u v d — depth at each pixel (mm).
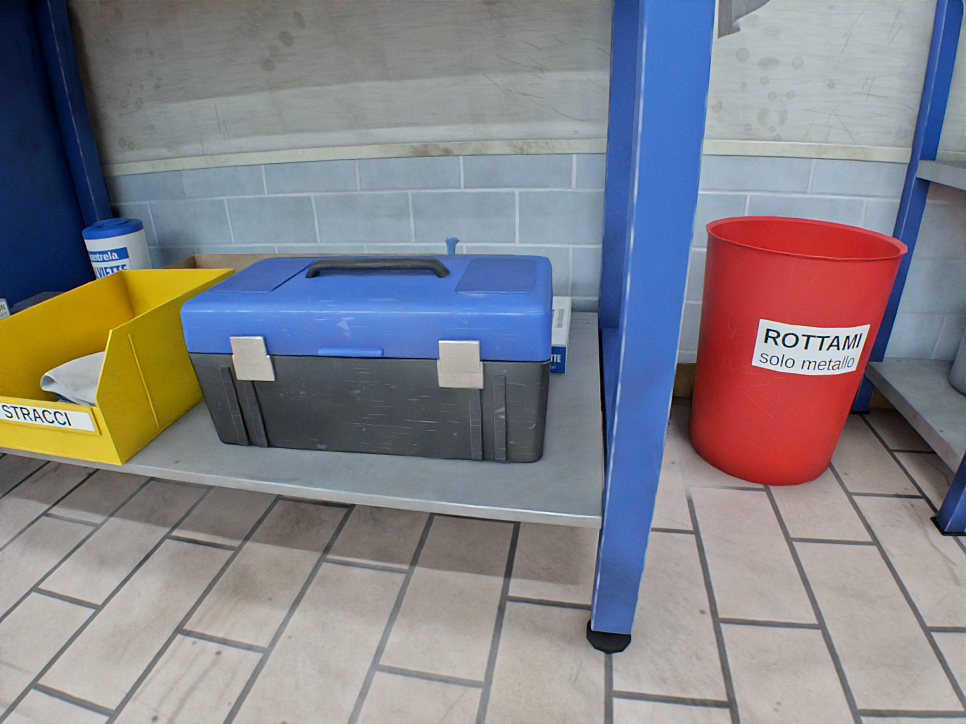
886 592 608
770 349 719
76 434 595
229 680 550
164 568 700
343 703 528
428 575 685
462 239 1021
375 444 601
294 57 934
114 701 521
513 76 884
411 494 544
